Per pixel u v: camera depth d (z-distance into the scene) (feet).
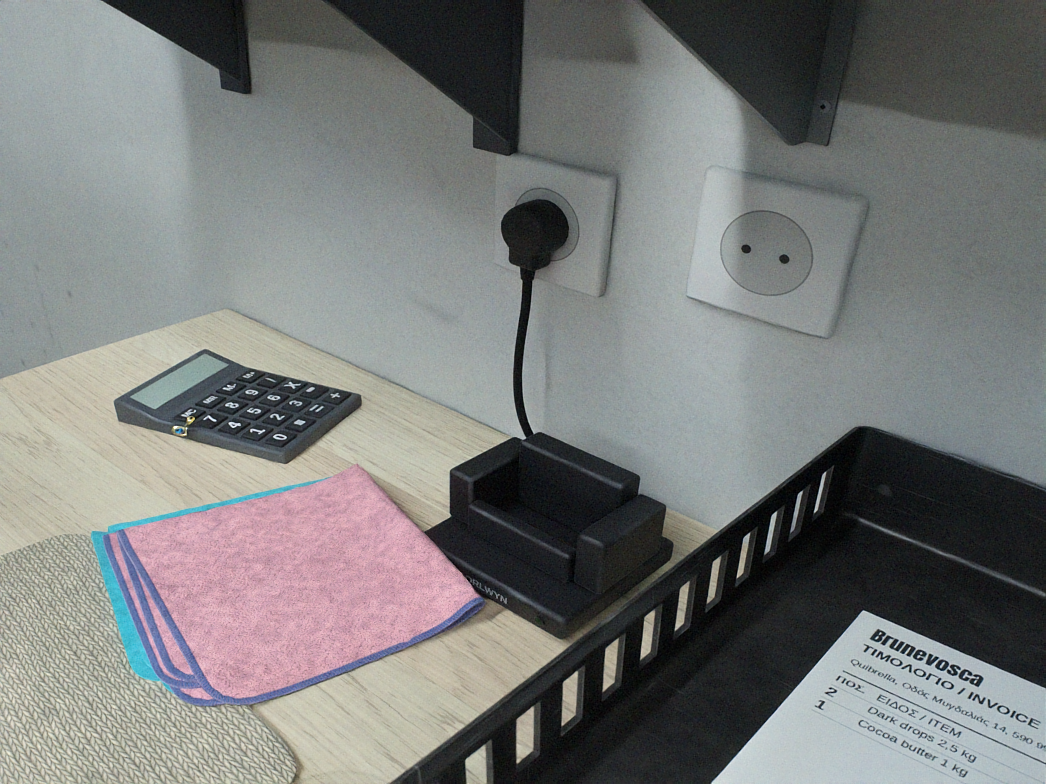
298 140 2.307
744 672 1.312
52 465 2.082
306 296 2.582
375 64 2.022
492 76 1.733
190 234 2.843
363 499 1.909
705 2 1.115
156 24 2.082
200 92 2.490
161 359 2.551
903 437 1.595
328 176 2.292
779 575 1.501
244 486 2.034
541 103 1.782
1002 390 1.447
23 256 3.810
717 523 1.958
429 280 2.216
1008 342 1.409
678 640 1.319
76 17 2.750
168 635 1.569
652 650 1.281
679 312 1.785
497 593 1.687
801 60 1.344
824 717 1.239
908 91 1.344
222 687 1.483
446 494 2.030
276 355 2.593
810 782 1.145
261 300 2.743
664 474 1.995
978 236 1.371
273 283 2.661
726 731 1.218
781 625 1.399
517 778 1.107
